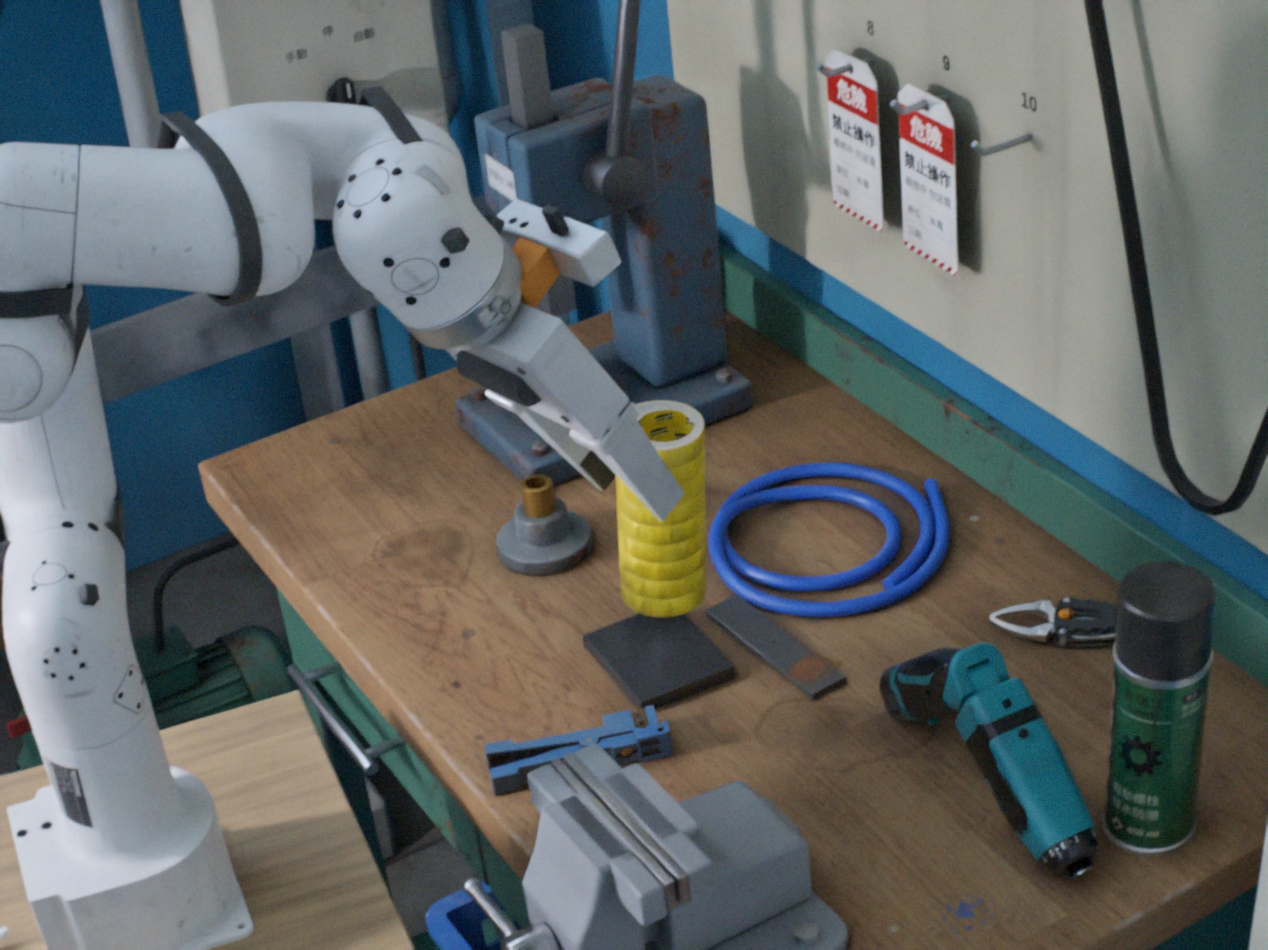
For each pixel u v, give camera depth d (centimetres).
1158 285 152.5
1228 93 138.2
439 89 207.2
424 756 164.5
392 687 167.2
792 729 158.4
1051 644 163.7
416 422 200.3
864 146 176.3
